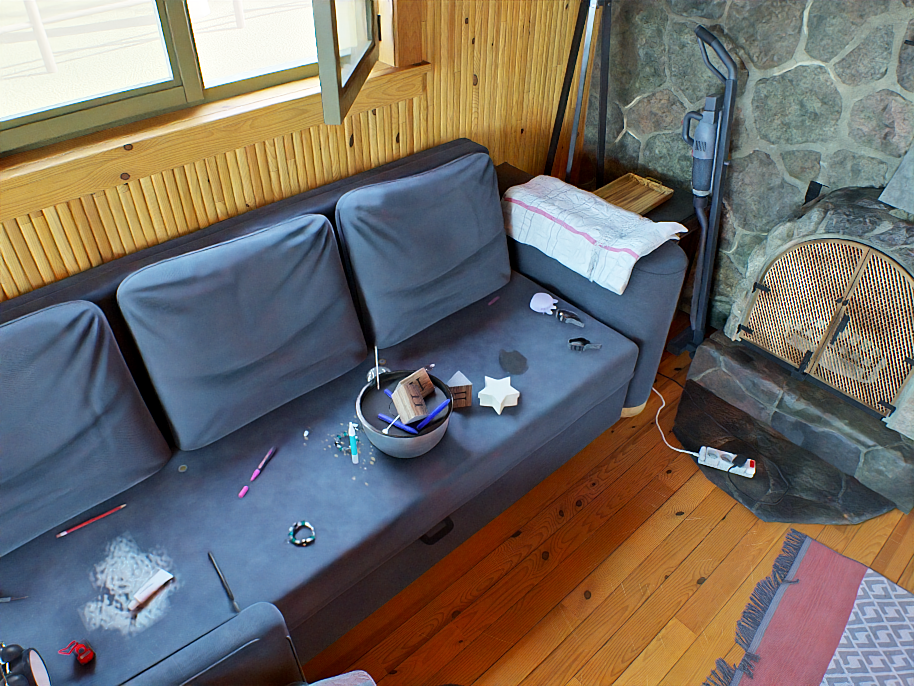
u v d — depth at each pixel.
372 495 1.676
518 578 1.951
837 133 2.161
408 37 2.062
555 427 1.997
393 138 2.256
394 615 1.854
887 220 1.952
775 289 2.513
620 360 2.111
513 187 2.405
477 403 1.936
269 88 1.928
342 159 2.152
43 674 1.253
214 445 1.791
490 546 2.035
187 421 1.712
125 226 1.764
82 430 1.526
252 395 1.783
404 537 1.687
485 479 1.843
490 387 1.916
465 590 1.918
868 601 1.889
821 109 2.169
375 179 2.097
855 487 2.201
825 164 2.239
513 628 1.830
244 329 1.739
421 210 2.036
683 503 2.170
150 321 1.576
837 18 2.008
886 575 1.960
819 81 2.126
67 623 1.389
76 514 1.576
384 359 2.075
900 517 2.127
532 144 2.784
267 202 2.039
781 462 2.287
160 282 1.577
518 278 2.442
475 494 1.847
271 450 1.763
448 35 2.194
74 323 1.487
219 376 1.724
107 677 1.301
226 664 1.177
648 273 2.050
